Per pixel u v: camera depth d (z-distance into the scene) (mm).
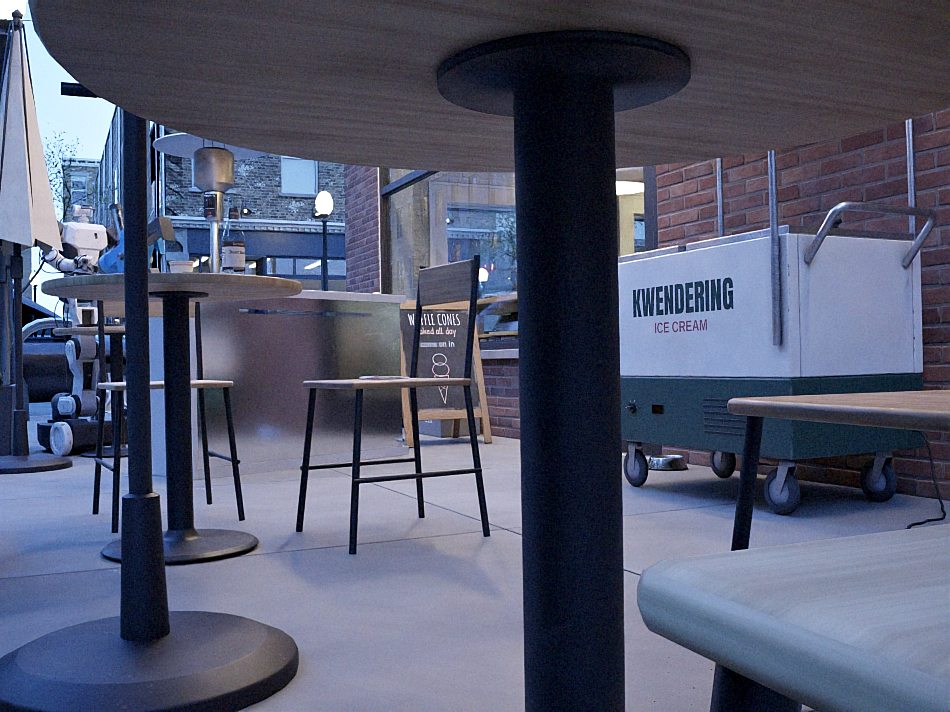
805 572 214
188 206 22566
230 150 6562
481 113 759
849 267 2885
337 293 4758
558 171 623
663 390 3351
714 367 3093
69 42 564
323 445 4674
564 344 622
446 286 2838
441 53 607
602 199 629
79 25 536
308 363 4610
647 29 568
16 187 4559
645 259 3436
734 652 195
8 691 1322
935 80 677
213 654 1430
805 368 2802
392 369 5045
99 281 2221
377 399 4958
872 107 753
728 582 208
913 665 153
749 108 754
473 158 929
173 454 2526
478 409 5714
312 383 2737
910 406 855
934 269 3130
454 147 879
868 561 223
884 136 3307
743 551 239
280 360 4481
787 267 2779
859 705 161
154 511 1492
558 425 624
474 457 2682
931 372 3148
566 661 623
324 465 2848
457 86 652
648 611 227
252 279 2338
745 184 3984
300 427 4566
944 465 3106
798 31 573
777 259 2794
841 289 2869
